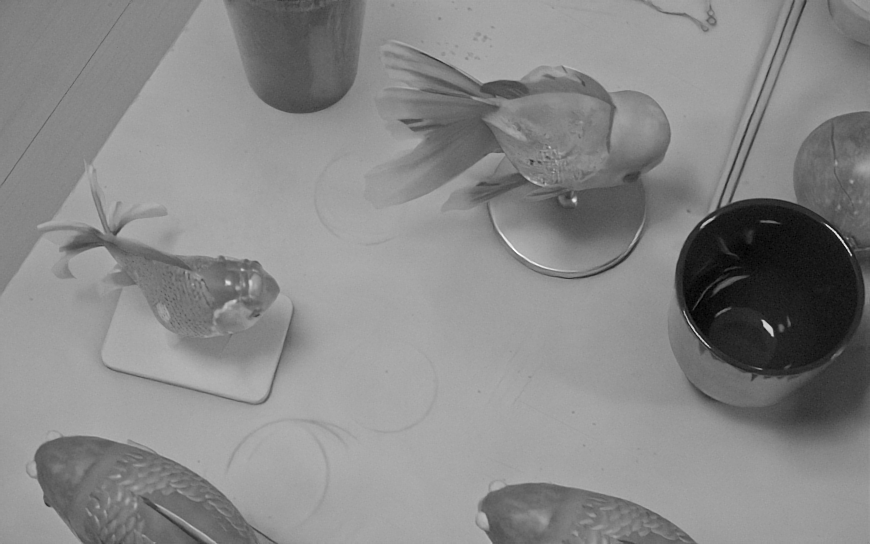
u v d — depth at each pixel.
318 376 0.898
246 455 0.880
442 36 0.981
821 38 0.988
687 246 0.833
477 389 0.898
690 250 0.837
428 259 0.926
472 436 0.888
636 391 0.900
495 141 0.860
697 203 0.944
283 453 0.881
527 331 0.911
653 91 0.971
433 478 0.878
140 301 0.906
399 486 0.876
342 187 0.942
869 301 0.923
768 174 0.952
